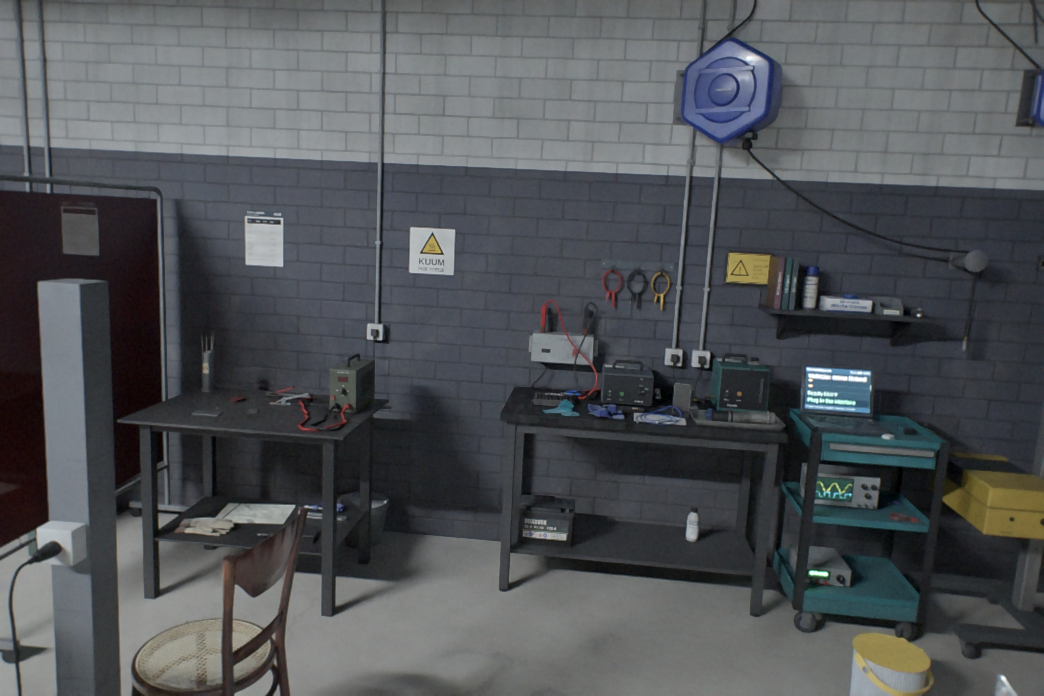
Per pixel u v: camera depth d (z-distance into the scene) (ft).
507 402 12.333
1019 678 10.584
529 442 13.752
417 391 13.828
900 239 12.553
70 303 5.620
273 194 13.553
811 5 12.159
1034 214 12.284
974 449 12.943
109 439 6.053
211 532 11.520
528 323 13.421
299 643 10.501
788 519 13.464
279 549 7.263
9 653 9.749
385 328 13.711
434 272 13.448
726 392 12.227
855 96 12.294
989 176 12.268
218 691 7.024
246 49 13.212
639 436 11.622
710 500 13.561
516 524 13.260
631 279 13.114
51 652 10.053
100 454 5.955
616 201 12.940
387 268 13.539
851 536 13.392
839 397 11.938
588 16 12.536
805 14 12.188
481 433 13.821
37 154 13.902
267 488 14.433
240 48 13.220
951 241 12.476
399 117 13.111
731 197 12.732
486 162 13.071
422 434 13.944
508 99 12.872
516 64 12.772
